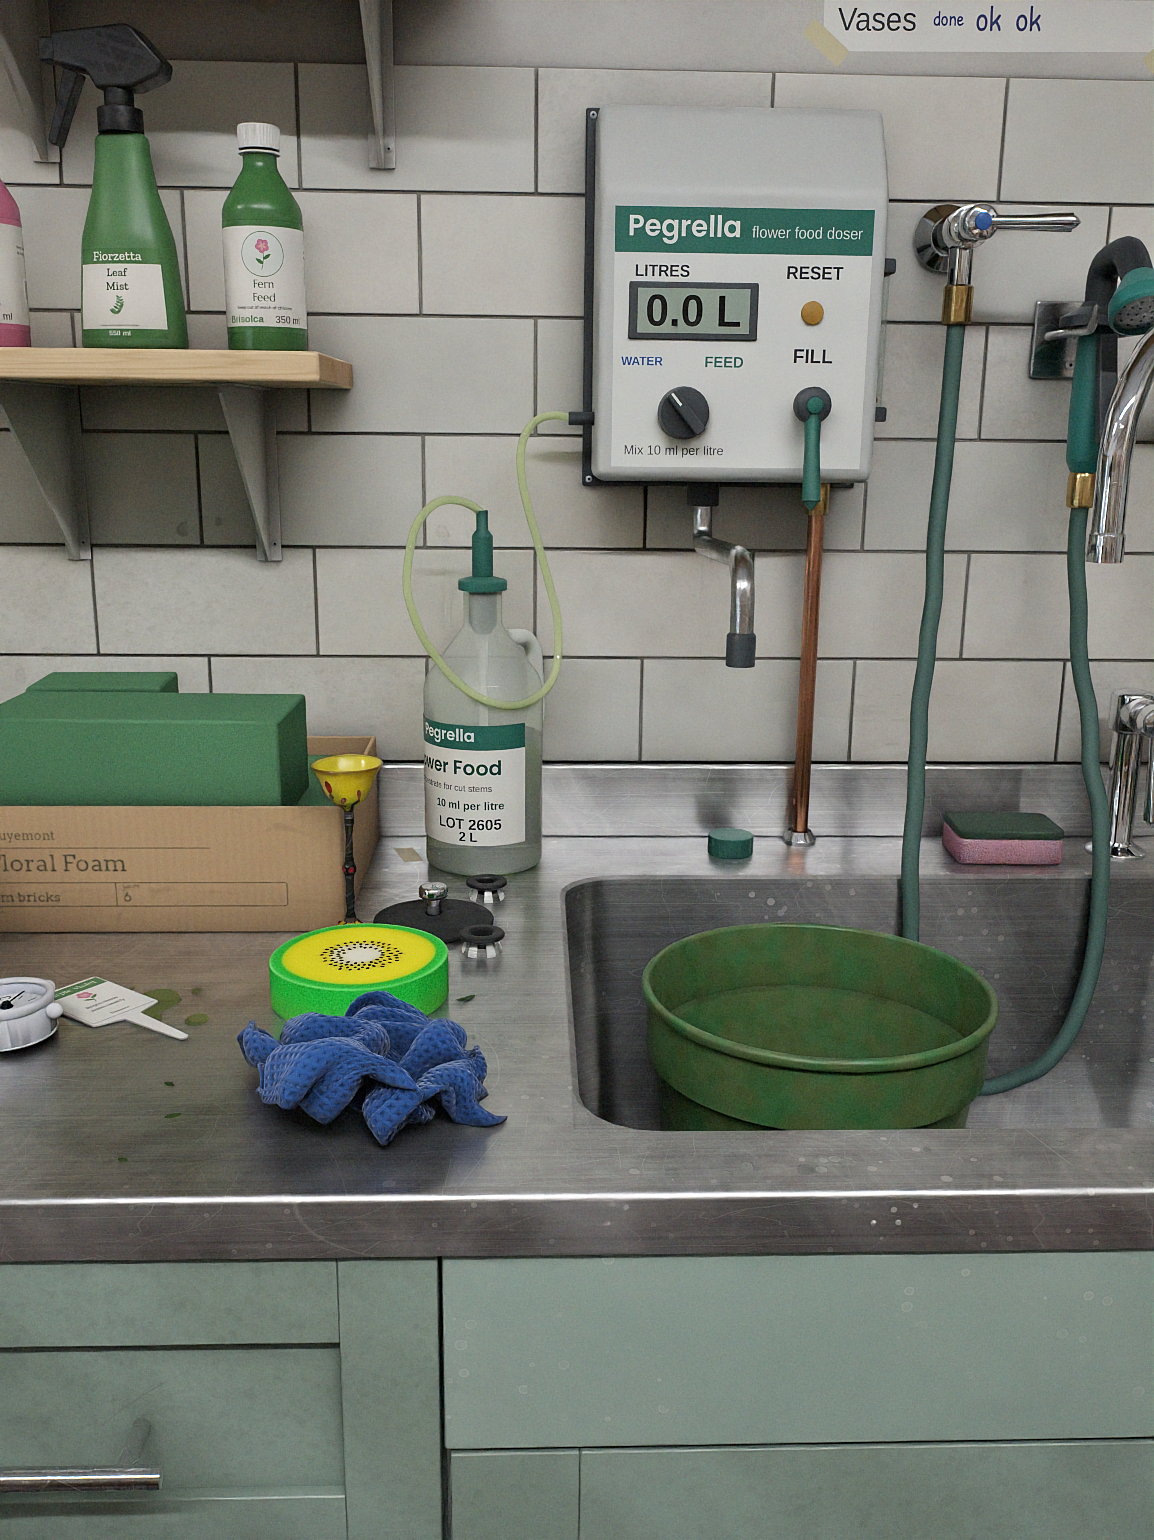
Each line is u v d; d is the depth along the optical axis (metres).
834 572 1.263
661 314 1.097
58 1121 0.765
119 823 1.026
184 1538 0.745
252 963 0.991
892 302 1.204
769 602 1.267
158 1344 0.714
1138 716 1.196
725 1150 0.743
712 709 1.291
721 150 1.087
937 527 1.176
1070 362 1.216
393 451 1.221
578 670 1.277
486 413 1.215
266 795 1.032
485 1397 0.730
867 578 1.265
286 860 1.038
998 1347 0.734
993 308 1.209
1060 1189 0.707
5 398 1.055
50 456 1.155
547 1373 0.727
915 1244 0.710
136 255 1.057
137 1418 0.734
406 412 1.213
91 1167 0.718
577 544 1.248
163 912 1.044
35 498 1.220
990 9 1.154
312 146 1.156
